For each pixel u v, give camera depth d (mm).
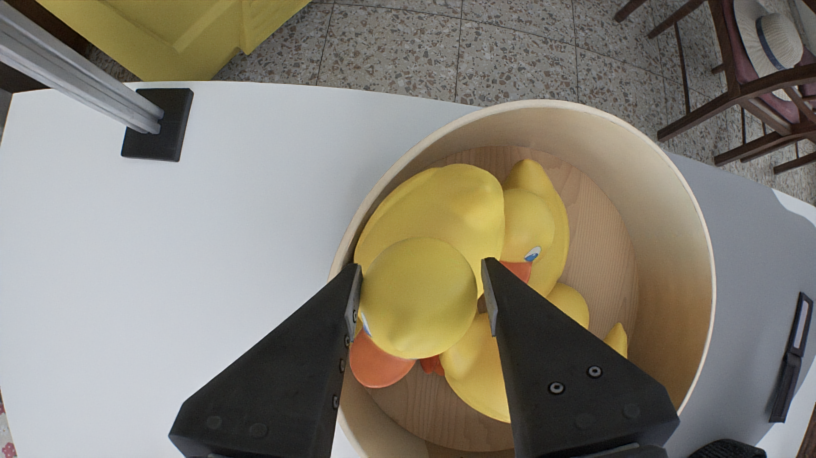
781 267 322
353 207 288
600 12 1179
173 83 283
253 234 282
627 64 1173
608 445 68
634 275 291
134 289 271
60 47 131
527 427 76
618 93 1161
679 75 1194
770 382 314
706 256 203
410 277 127
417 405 272
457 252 142
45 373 253
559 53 1151
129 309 269
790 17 1361
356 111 292
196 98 284
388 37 1111
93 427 256
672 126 1074
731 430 305
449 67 1119
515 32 1144
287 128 288
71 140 271
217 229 280
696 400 302
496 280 130
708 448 287
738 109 1220
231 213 281
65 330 260
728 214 316
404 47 1113
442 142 210
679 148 1171
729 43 746
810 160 967
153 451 261
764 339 315
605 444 68
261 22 831
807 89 754
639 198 254
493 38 1136
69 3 345
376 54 1105
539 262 227
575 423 72
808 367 325
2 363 245
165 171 278
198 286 276
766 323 316
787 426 317
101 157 274
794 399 319
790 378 301
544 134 250
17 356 249
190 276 276
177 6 598
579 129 226
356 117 292
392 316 125
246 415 81
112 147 275
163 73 699
